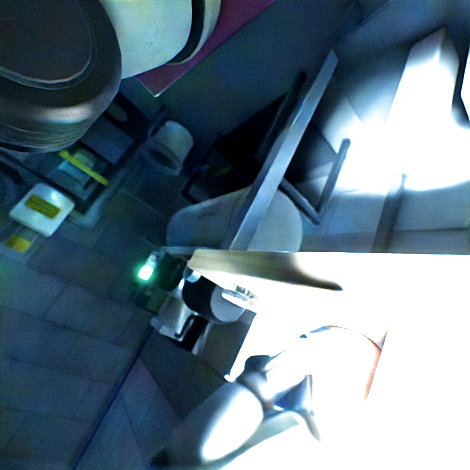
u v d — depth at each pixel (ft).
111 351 5.197
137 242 5.584
